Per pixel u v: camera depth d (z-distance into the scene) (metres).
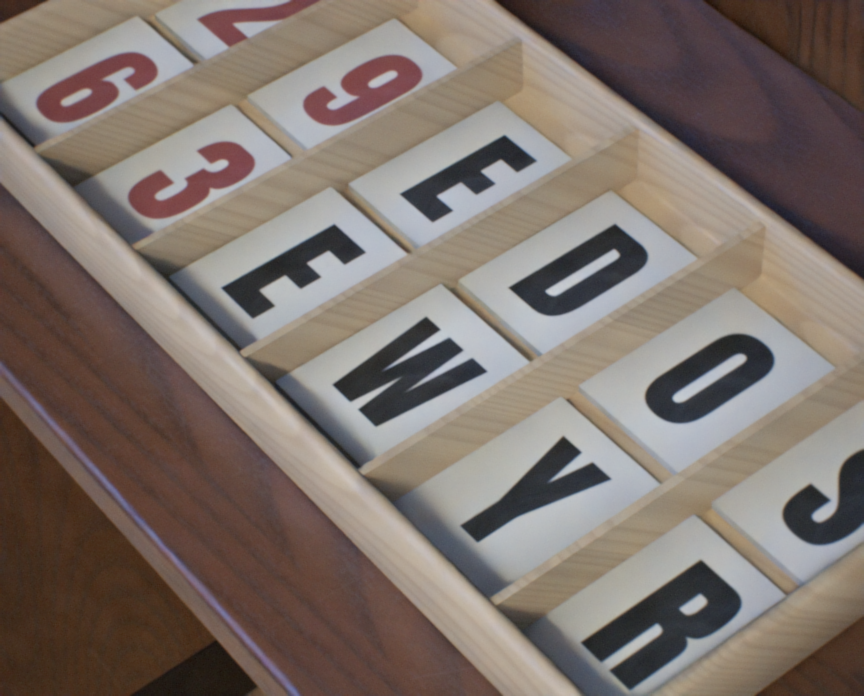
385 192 0.754
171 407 0.704
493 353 0.698
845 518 0.653
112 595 1.413
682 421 0.680
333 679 0.632
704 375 0.693
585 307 0.714
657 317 0.698
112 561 1.393
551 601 0.632
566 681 0.593
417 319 0.710
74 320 0.731
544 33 0.818
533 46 0.770
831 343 0.703
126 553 1.397
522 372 0.670
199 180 0.762
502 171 0.758
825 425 0.677
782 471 0.666
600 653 0.625
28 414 0.715
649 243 0.732
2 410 1.247
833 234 0.743
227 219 0.731
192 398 0.706
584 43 0.813
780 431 0.660
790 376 0.691
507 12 0.780
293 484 0.681
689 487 0.644
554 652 0.626
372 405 0.686
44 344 0.724
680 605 0.635
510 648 0.603
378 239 0.735
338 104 0.785
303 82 0.793
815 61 0.820
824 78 0.821
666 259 0.727
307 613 0.648
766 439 0.658
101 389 0.710
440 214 0.745
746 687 0.614
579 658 0.624
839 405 0.675
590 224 0.739
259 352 0.682
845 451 0.670
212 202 0.725
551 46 0.767
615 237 0.735
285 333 0.685
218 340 0.681
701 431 0.677
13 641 1.377
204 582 0.657
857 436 0.674
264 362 0.687
